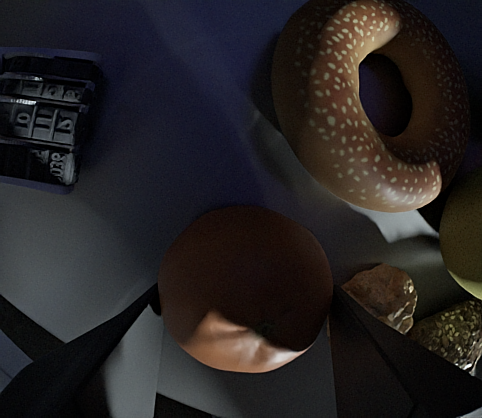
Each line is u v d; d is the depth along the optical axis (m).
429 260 0.165
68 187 0.098
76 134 0.093
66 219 0.118
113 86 0.109
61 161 0.093
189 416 1.268
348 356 0.090
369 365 0.074
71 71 0.085
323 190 0.138
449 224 0.132
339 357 0.098
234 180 0.129
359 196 0.111
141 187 0.122
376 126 0.136
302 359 0.161
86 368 0.059
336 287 0.113
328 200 0.140
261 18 0.114
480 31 0.136
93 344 0.070
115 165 0.117
